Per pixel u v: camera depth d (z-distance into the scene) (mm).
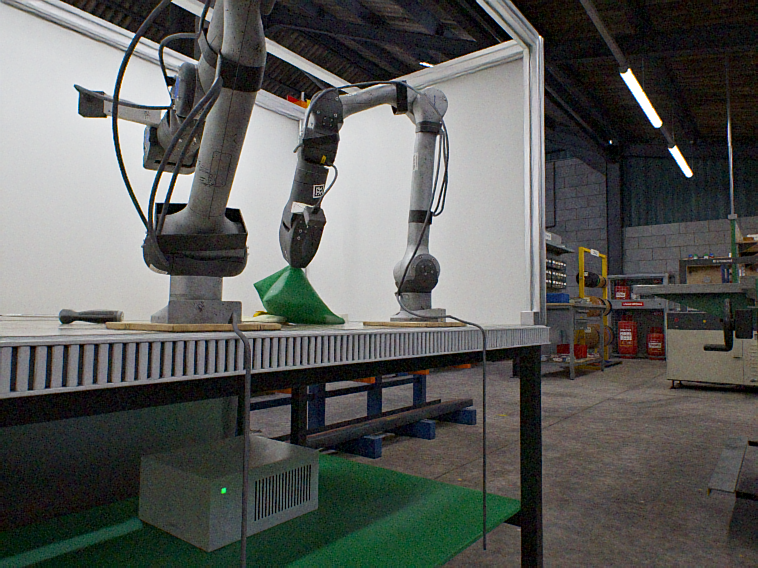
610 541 1708
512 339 1167
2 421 441
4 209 1242
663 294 2101
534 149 1419
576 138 10553
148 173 1528
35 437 1378
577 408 4210
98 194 1414
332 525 1230
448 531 1203
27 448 1365
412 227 1076
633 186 10154
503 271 1496
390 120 1781
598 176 10331
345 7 7601
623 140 9870
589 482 2319
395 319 1047
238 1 492
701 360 5287
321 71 1691
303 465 1301
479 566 1528
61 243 1338
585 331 7602
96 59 1422
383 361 858
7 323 917
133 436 1590
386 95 1072
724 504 2061
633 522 1869
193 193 624
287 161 1961
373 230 1798
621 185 10303
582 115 8992
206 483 1102
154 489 1222
